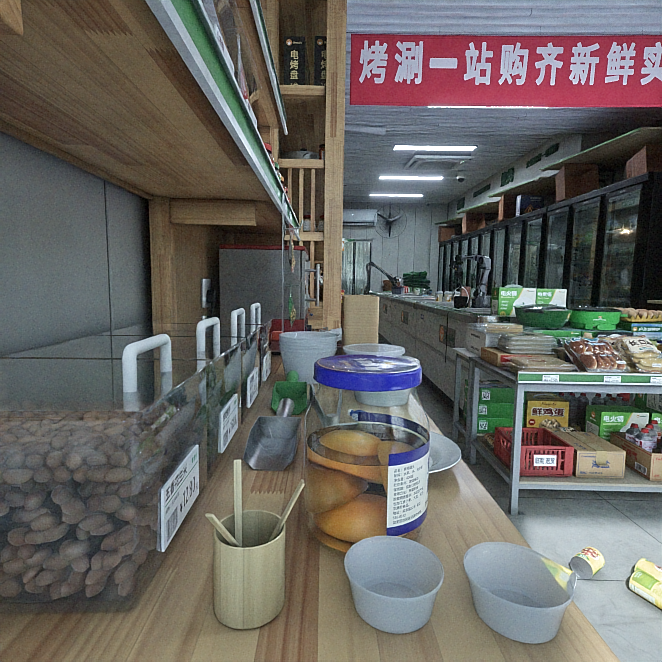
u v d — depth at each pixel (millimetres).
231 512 394
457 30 3274
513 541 358
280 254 1351
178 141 560
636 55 3313
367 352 1009
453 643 258
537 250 7484
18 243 577
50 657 247
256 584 261
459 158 6940
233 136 465
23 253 586
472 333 2751
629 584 1569
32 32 324
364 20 3165
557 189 5649
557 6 3006
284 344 1296
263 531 300
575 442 2195
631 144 4589
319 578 309
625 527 1991
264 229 1498
